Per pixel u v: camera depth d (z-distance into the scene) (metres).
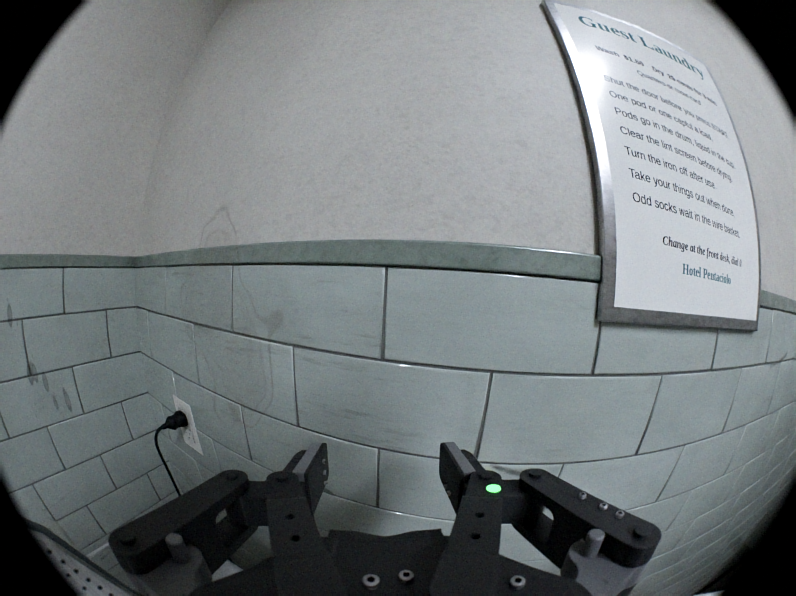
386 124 0.221
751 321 0.110
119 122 0.223
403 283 0.224
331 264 0.244
